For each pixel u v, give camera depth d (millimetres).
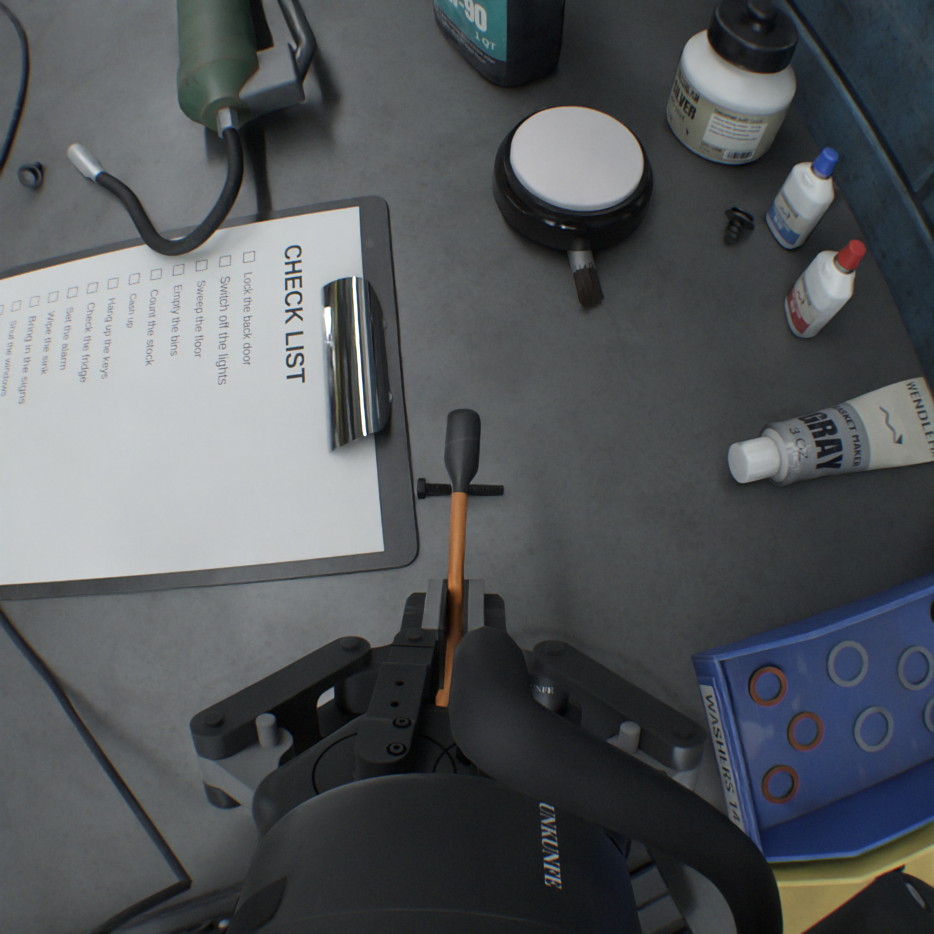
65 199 432
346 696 191
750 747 322
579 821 109
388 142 433
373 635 347
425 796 104
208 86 390
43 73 476
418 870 89
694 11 469
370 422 360
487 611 225
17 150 451
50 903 303
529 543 358
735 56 344
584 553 356
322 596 353
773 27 334
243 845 316
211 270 404
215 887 309
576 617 347
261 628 348
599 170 374
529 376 384
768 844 286
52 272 409
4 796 320
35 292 406
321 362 384
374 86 448
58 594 351
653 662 339
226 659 344
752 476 340
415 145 431
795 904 295
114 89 462
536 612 348
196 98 395
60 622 350
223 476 367
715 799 318
